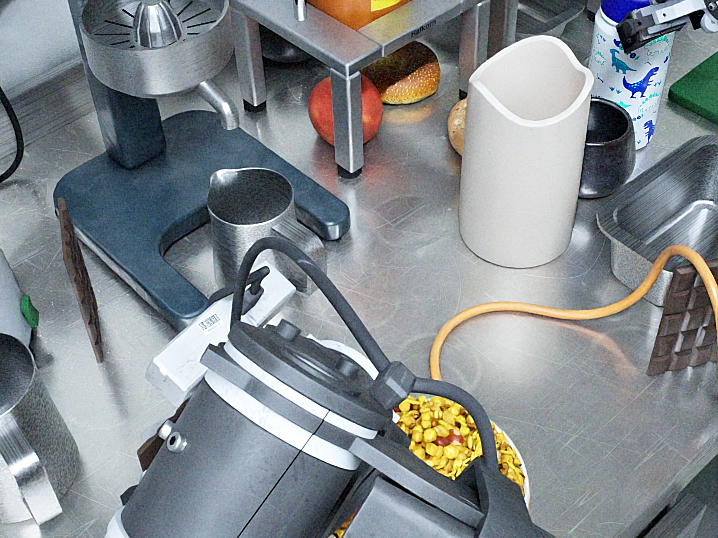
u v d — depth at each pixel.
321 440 0.309
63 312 0.884
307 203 0.928
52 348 0.856
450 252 0.920
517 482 0.668
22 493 0.669
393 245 0.928
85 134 1.051
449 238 0.932
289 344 0.344
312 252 0.817
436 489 0.310
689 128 1.030
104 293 0.898
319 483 0.314
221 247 0.850
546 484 0.754
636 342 0.843
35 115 1.028
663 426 0.786
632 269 0.860
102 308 0.886
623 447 0.774
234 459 0.307
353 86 0.915
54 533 0.737
